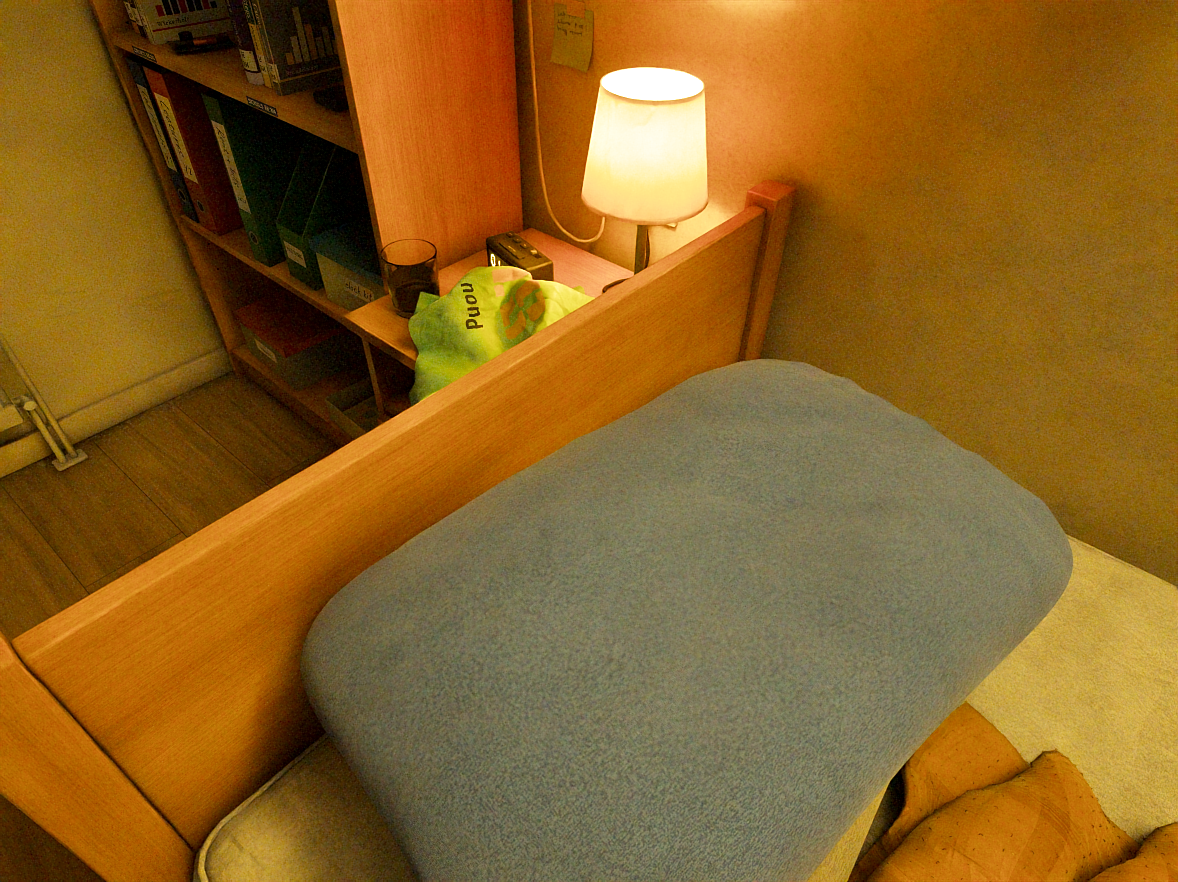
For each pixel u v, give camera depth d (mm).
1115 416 856
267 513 542
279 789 653
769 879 440
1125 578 833
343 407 1694
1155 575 919
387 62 992
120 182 1576
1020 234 825
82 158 1507
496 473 744
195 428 1787
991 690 726
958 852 548
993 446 972
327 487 575
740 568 577
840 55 856
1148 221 745
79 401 1716
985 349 915
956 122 812
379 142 1037
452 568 561
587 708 481
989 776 655
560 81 1145
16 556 1494
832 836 473
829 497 631
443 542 591
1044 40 727
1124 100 710
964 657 540
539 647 509
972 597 565
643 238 994
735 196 1040
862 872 596
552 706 485
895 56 819
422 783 467
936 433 721
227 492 1632
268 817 634
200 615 538
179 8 1358
